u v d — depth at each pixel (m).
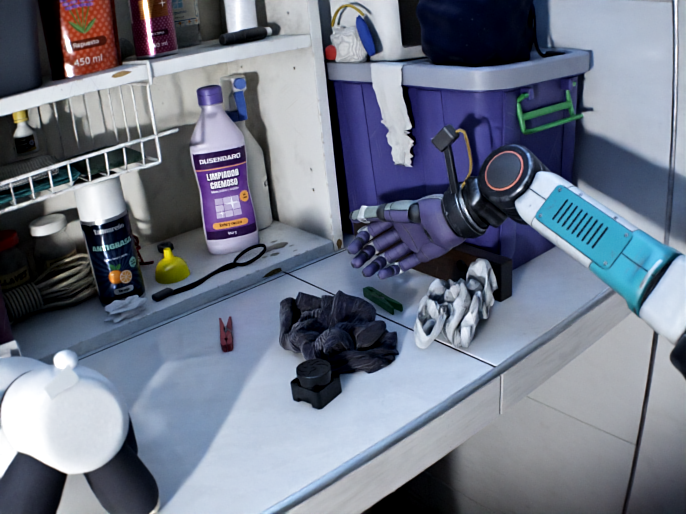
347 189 1.034
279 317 0.782
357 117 0.942
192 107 1.061
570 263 0.900
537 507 1.295
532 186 0.662
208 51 0.796
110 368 0.752
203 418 0.649
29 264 0.944
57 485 0.446
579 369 1.099
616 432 1.074
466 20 0.759
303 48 0.908
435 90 0.809
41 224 0.894
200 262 0.981
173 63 0.769
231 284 0.910
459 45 0.778
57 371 0.467
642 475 1.053
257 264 0.953
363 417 0.630
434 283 0.754
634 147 0.884
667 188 0.864
